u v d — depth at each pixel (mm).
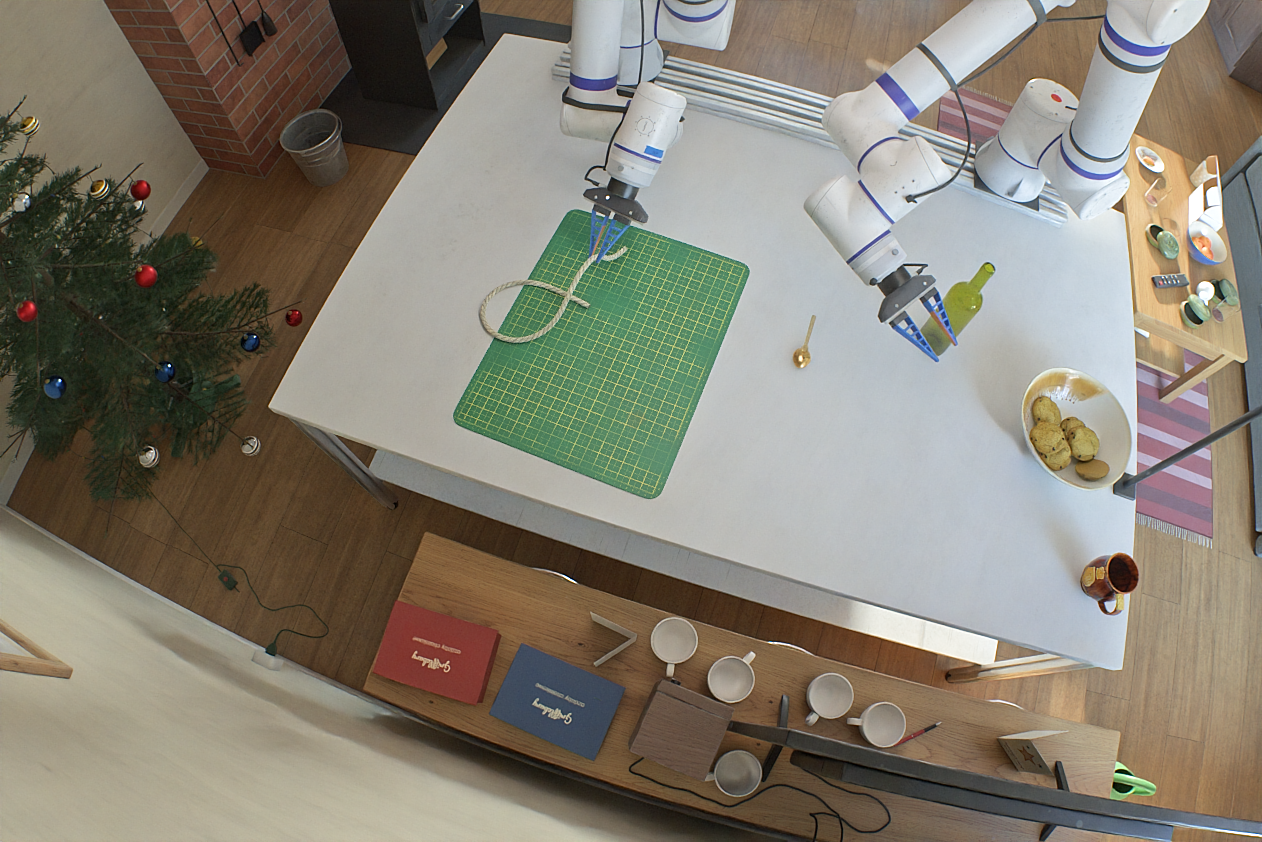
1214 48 3477
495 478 1331
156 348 1735
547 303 1480
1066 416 1413
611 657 1484
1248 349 2397
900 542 1309
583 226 1562
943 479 1361
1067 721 1438
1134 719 1915
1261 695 1932
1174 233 2135
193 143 2503
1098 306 1551
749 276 1528
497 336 1435
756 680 1474
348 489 2139
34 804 369
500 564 1553
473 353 1432
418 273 1505
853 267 1193
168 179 2452
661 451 1361
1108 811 819
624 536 1882
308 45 2551
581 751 1330
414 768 1167
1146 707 1929
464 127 1684
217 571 2014
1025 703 1942
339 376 1403
